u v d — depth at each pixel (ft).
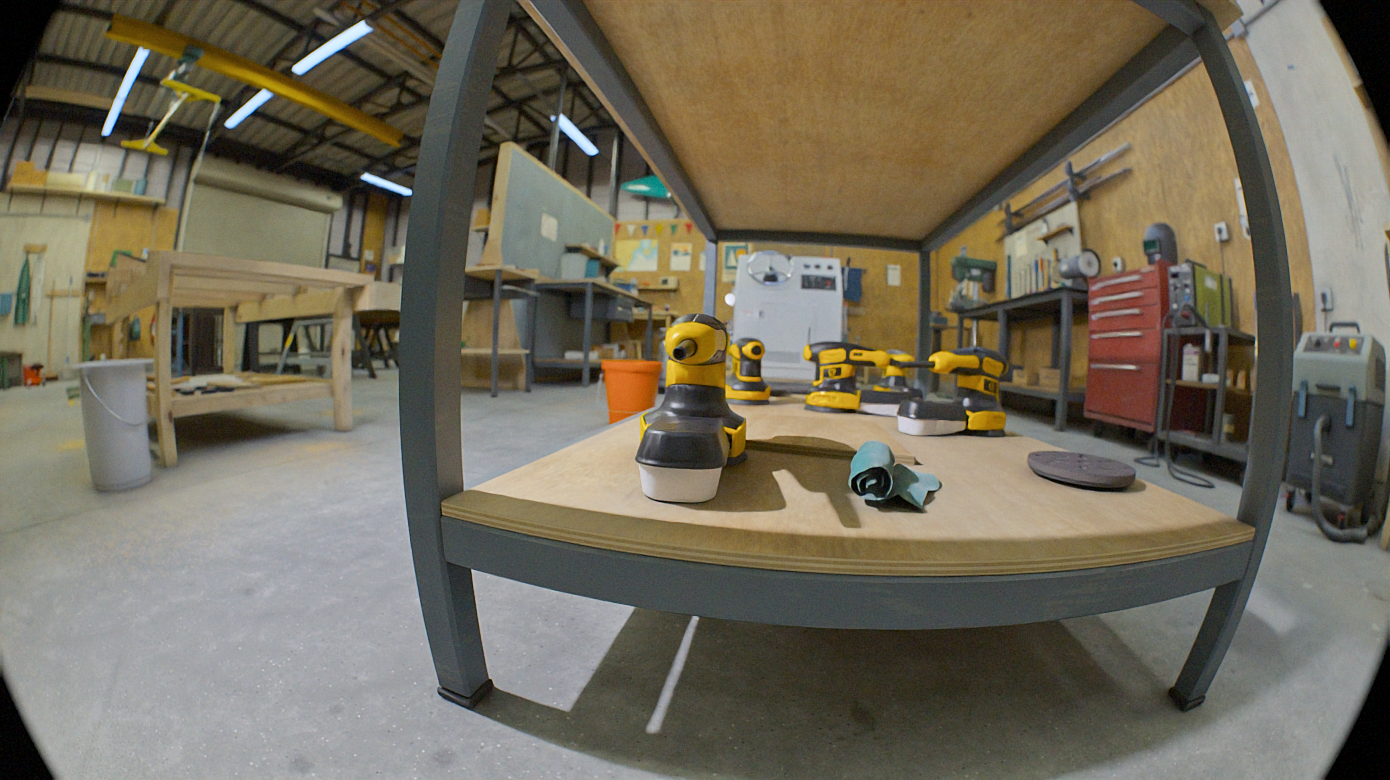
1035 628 1.463
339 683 1.013
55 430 1.718
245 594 1.254
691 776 0.942
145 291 2.026
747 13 1.504
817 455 1.785
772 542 0.934
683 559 0.917
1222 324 3.464
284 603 1.315
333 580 1.615
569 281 12.261
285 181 17.080
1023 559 0.774
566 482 1.296
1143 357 5.005
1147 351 4.894
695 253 22.918
